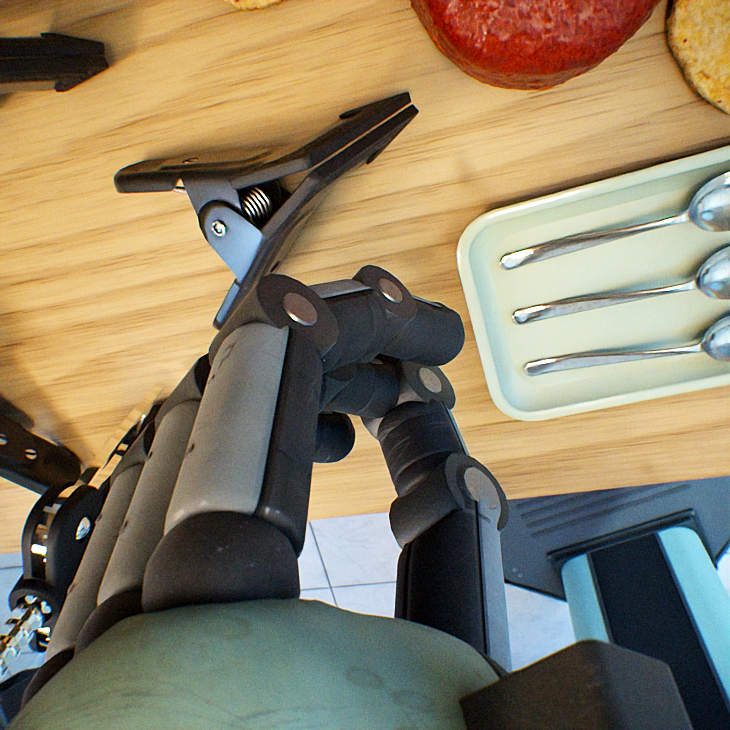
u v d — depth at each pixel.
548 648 1.572
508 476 0.344
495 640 0.124
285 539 0.082
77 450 0.374
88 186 0.305
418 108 0.273
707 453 0.324
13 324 0.343
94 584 0.112
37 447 0.356
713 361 0.296
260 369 0.099
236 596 0.073
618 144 0.269
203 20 0.269
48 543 0.236
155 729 0.061
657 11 0.247
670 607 0.932
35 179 0.307
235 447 0.087
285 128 0.283
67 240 0.318
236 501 0.081
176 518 0.083
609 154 0.271
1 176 0.309
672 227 0.275
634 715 0.060
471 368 0.320
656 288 0.277
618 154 0.270
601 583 1.030
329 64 0.270
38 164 0.304
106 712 0.064
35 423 0.369
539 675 0.066
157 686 0.063
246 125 0.284
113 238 0.315
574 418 0.325
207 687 0.063
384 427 0.168
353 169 0.264
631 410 0.319
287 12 0.263
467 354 0.318
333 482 0.360
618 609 0.973
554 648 1.570
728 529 1.066
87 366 0.348
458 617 0.124
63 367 0.351
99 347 0.342
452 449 0.160
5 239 0.322
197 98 0.282
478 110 0.270
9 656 0.228
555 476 0.341
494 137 0.274
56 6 0.273
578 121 0.267
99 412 0.360
